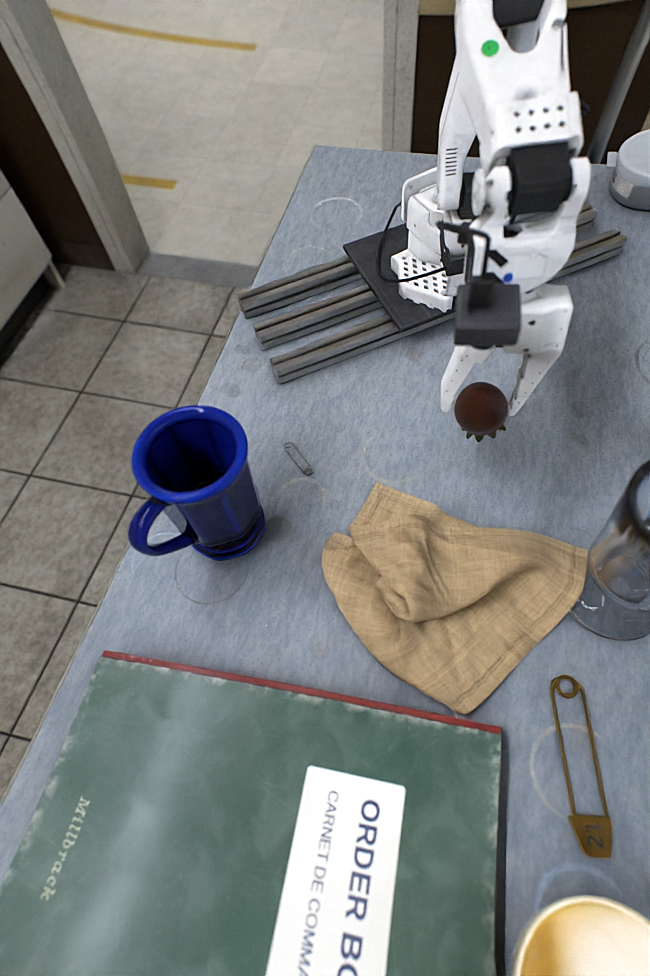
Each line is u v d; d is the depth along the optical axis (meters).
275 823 0.370
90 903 0.356
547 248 0.357
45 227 2.033
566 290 0.392
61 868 0.366
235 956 0.339
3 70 1.627
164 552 0.413
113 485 1.642
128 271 2.092
